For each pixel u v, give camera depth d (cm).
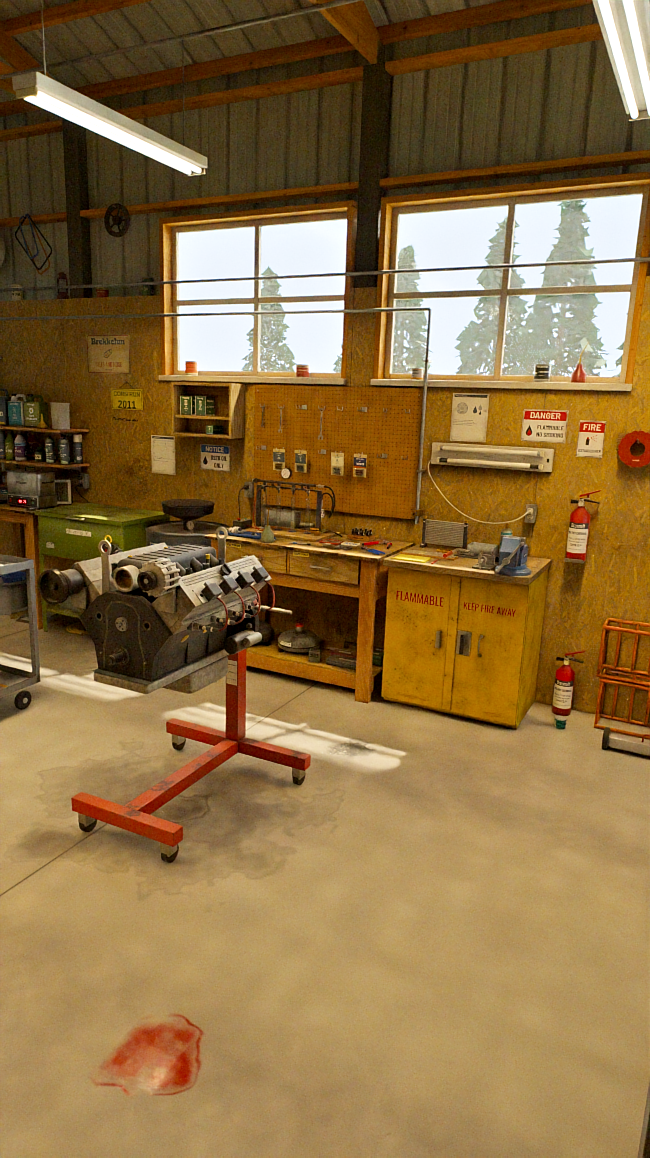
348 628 512.0
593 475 421.3
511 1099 196.9
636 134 392.8
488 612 408.6
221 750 350.8
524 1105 195.4
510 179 424.4
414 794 348.0
